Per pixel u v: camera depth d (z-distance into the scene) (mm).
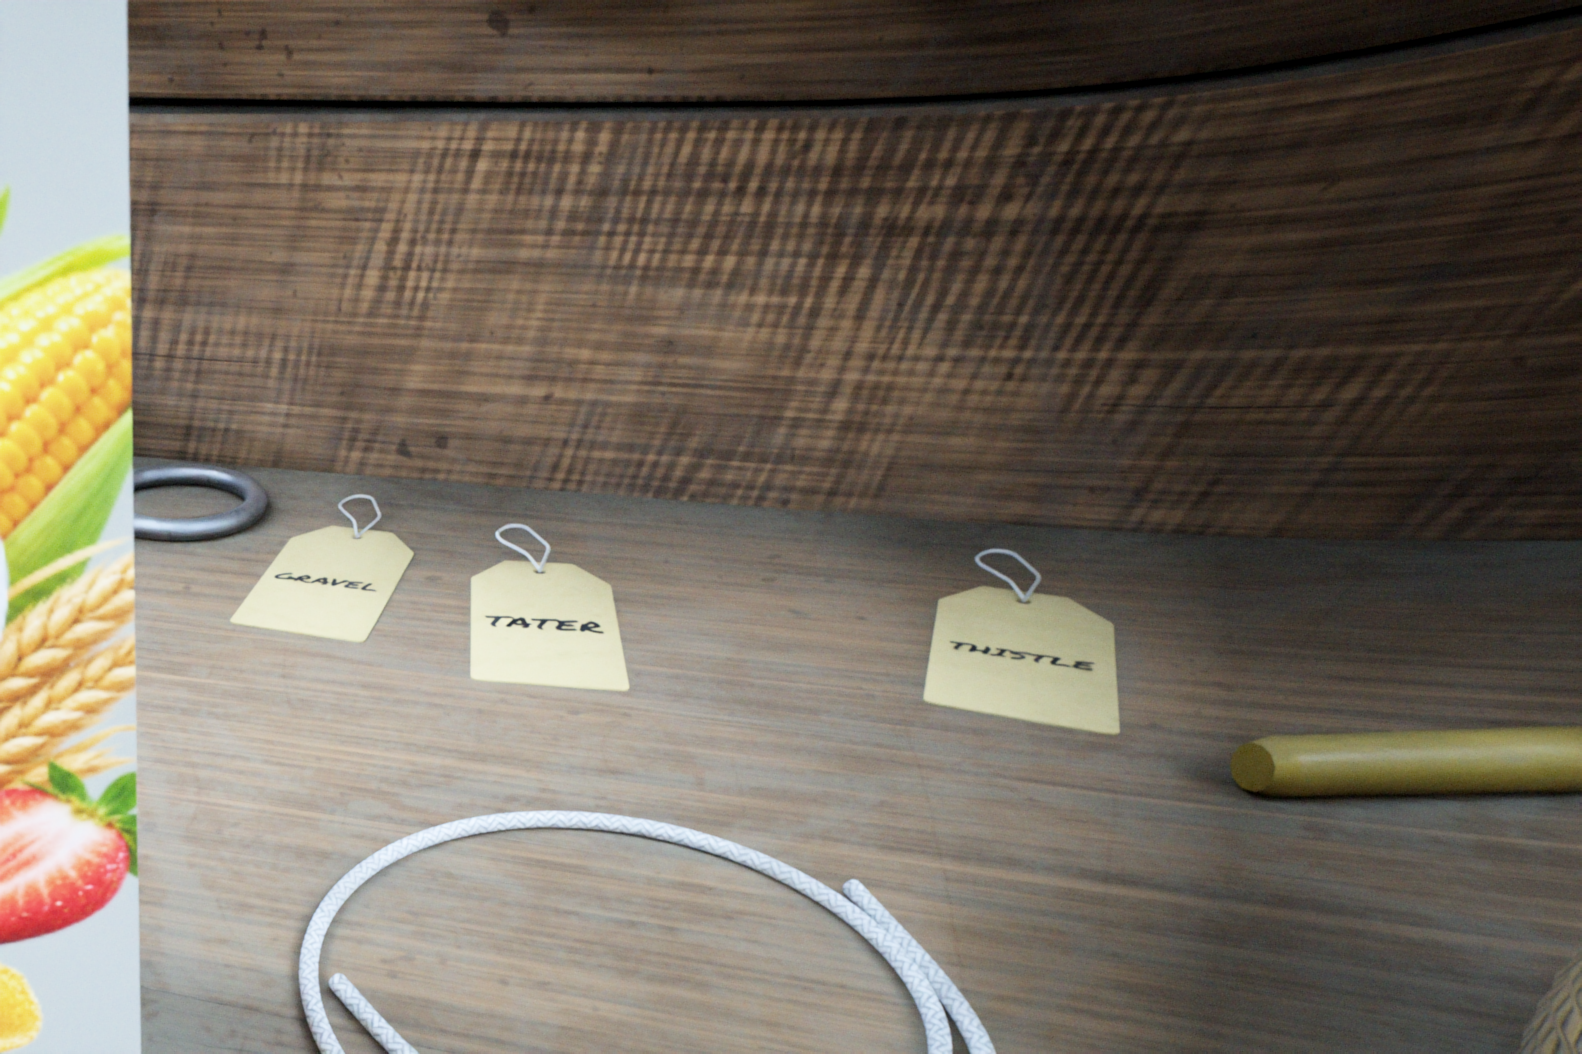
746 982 330
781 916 349
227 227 578
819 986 328
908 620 478
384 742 422
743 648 465
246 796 399
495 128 533
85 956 240
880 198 508
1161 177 487
